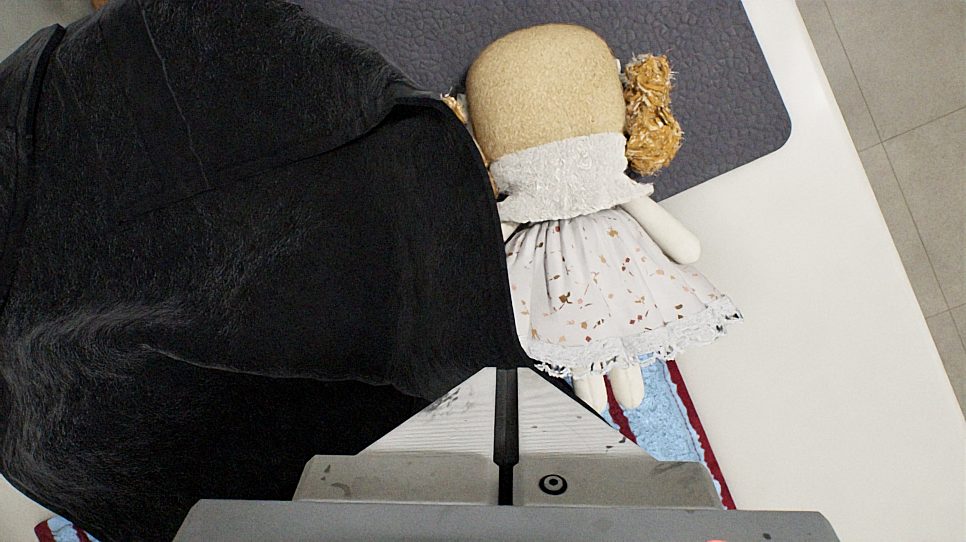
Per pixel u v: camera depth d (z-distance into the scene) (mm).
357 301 378
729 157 351
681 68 348
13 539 464
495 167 322
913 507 368
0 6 717
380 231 374
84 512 434
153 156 394
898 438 363
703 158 353
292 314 375
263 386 409
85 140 400
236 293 384
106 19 387
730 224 359
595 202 304
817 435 369
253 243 387
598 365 319
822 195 350
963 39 1120
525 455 106
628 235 307
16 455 421
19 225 415
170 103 384
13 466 423
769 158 351
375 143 363
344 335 377
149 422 400
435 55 366
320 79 356
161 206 399
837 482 372
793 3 339
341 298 376
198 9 367
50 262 421
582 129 313
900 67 1141
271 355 374
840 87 1160
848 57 1151
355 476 98
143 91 386
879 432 364
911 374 357
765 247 358
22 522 461
